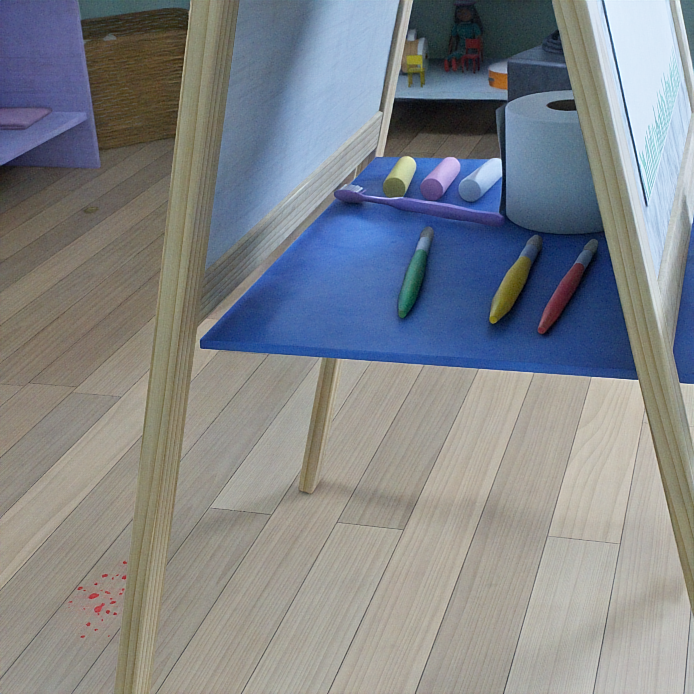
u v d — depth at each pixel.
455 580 1.401
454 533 1.488
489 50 3.362
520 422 1.732
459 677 1.251
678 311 0.904
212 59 0.810
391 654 1.290
